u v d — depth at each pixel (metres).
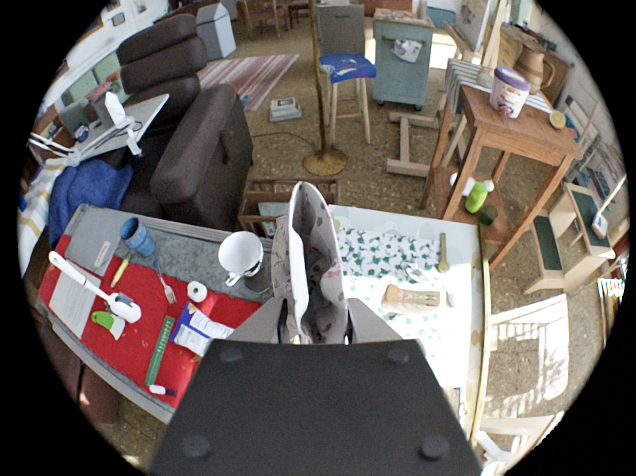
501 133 0.591
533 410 0.762
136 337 0.551
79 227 0.773
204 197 0.970
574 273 0.897
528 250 1.264
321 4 1.942
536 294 1.111
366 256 0.559
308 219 0.168
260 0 2.877
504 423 0.496
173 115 1.299
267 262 0.667
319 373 0.067
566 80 1.429
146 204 1.008
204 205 0.968
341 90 2.253
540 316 1.038
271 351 0.076
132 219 0.650
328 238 0.143
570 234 1.283
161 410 0.446
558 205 1.050
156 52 1.052
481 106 0.600
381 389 0.059
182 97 1.234
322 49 2.246
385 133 1.863
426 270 0.531
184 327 0.528
